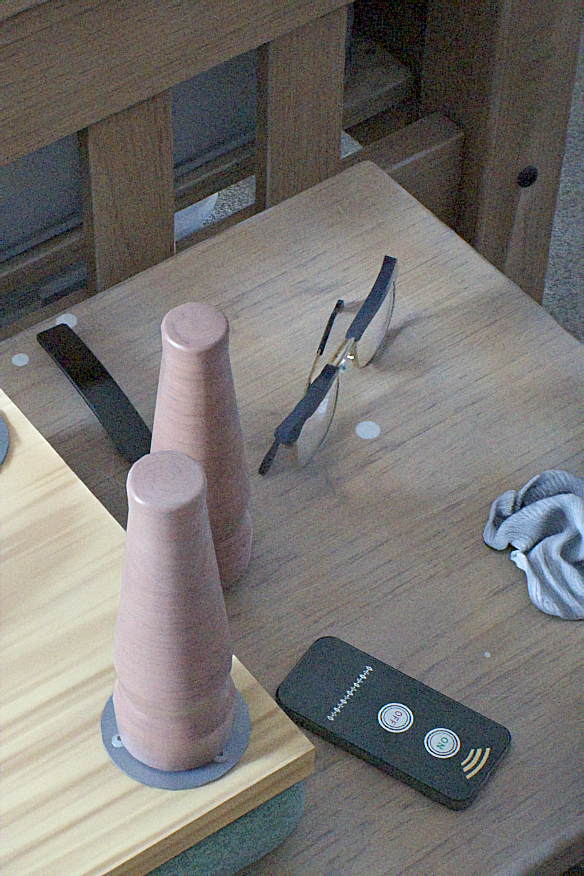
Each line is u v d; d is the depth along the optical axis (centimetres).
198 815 85.4
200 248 116.7
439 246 115.5
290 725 87.9
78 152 119.8
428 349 110.6
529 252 144.0
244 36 118.3
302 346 111.3
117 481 106.1
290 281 114.5
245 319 112.9
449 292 113.2
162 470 76.9
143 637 80.9
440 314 112.2
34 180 128.1
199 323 89.7
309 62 123.8
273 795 87.7
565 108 135.9
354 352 107.2
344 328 112.0
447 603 99.9
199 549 78.0
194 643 80.9
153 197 123.7
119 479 106.2
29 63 110.6
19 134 113.4
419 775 93.0
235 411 92.9
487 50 129.5
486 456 105.6
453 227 141.1
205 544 78.3
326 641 98.0
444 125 135.7
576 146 189.2
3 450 98.6
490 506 103.5
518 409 107.5
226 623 82.7
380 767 94.0
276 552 102.5
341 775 94.1
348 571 101.5
